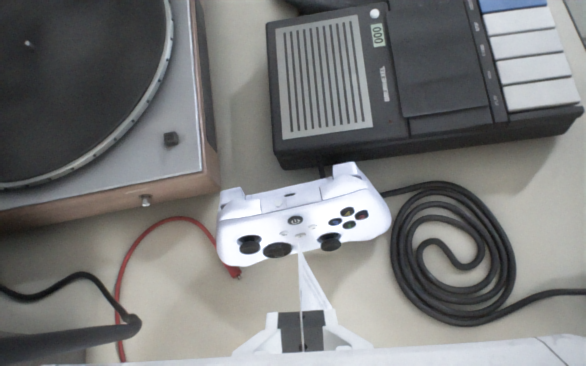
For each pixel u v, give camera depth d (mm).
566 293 366
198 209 456
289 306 410
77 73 438
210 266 434
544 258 388
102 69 435
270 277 421
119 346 419
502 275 384
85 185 414
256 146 469
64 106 428
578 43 448
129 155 417
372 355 153
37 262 466
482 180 419
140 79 423
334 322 193
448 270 398
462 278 394
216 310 419
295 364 151
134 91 420
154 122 424
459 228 408
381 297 399
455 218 411
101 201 427
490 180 418
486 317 376
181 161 406
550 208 401
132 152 417
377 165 440
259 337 185
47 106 431
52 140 417
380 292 401
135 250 452
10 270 468
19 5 485
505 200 409
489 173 420
